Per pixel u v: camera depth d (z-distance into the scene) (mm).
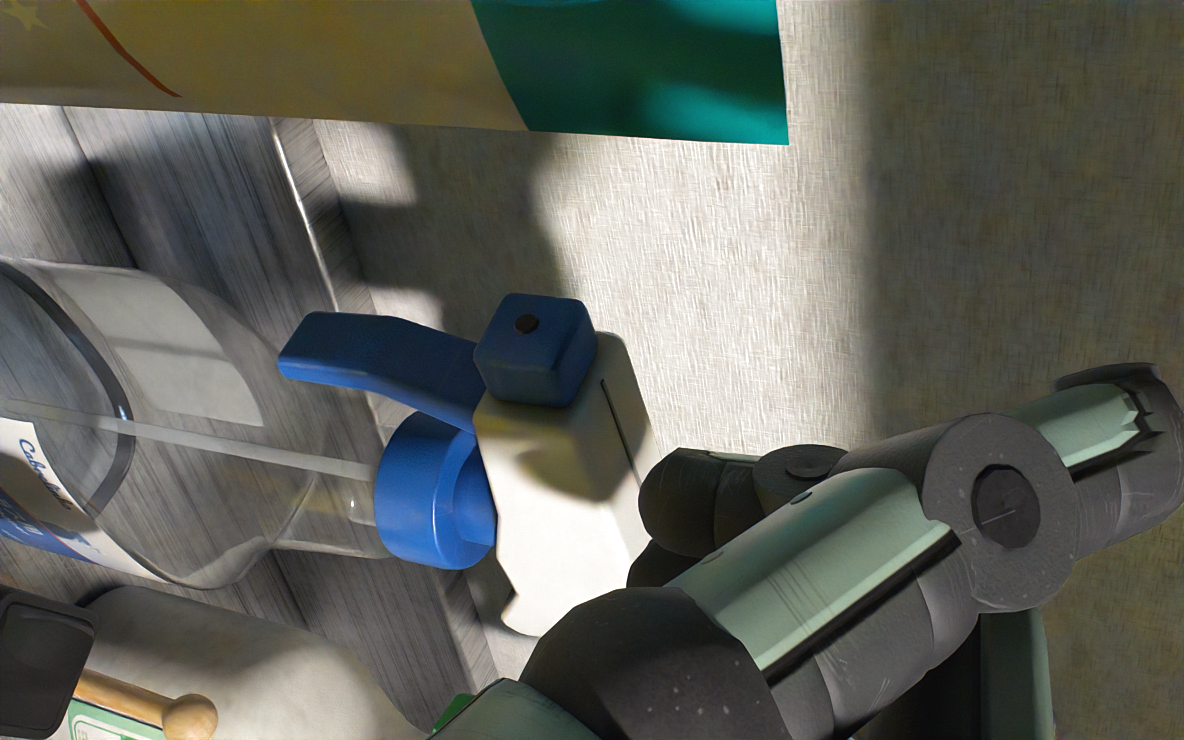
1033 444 97
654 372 321
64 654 233
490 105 196
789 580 86
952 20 228
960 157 244
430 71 192
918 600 88
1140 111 223
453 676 439
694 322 304
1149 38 215
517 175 298
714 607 84
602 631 82
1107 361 260
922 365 282
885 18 233
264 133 302
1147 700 319
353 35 189
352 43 191
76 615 236
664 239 291
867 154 253
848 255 271
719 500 141
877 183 256
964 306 266
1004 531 93
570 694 80
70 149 335
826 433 308
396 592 418
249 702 313
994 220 250
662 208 285
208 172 320
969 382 279
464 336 345
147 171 331
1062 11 218
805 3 238
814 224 270
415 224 324
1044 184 240
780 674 82
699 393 319
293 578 444
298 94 209
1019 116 234
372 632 444
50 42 211
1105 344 257
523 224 307
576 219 299
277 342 355
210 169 319
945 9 227
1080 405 103
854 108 248
